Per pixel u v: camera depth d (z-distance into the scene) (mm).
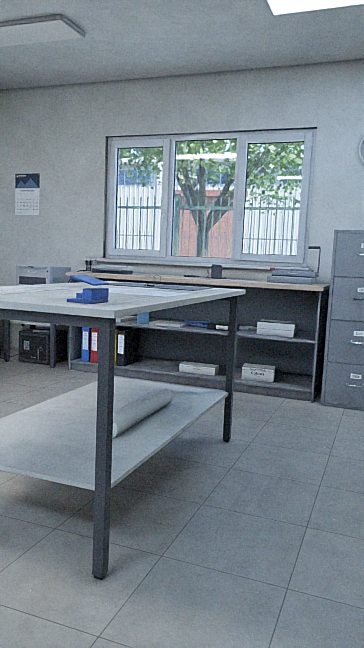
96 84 5184
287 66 4539
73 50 4400
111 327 1684
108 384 1697
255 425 3518
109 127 5178
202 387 4493
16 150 5580
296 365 4745
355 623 1625
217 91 4771
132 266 5232
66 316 1727
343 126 4426
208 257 5028
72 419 2499
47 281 4989
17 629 1536
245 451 3031
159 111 4982
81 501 2334
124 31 3983
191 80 4845
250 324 4859
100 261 5353
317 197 4551
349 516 2307
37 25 3869
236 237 4862
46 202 5511
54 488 2452
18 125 5542
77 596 1692
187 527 2149
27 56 4586
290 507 2365
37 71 4951
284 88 4564
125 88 5081
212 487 2534
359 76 4348
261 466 2820
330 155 4483
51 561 1875
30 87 5441
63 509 2256
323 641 1542
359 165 4410
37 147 5487
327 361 4070
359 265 3898
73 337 4933
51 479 1858
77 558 1900
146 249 5231
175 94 4911
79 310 1673
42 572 1810
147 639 1517
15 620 1573
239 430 3400
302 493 2514
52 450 2098
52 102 5375
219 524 2185
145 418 2562
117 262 5287
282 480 2652
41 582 1755
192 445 3090
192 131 4887
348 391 4011
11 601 1656
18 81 5269
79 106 5272
